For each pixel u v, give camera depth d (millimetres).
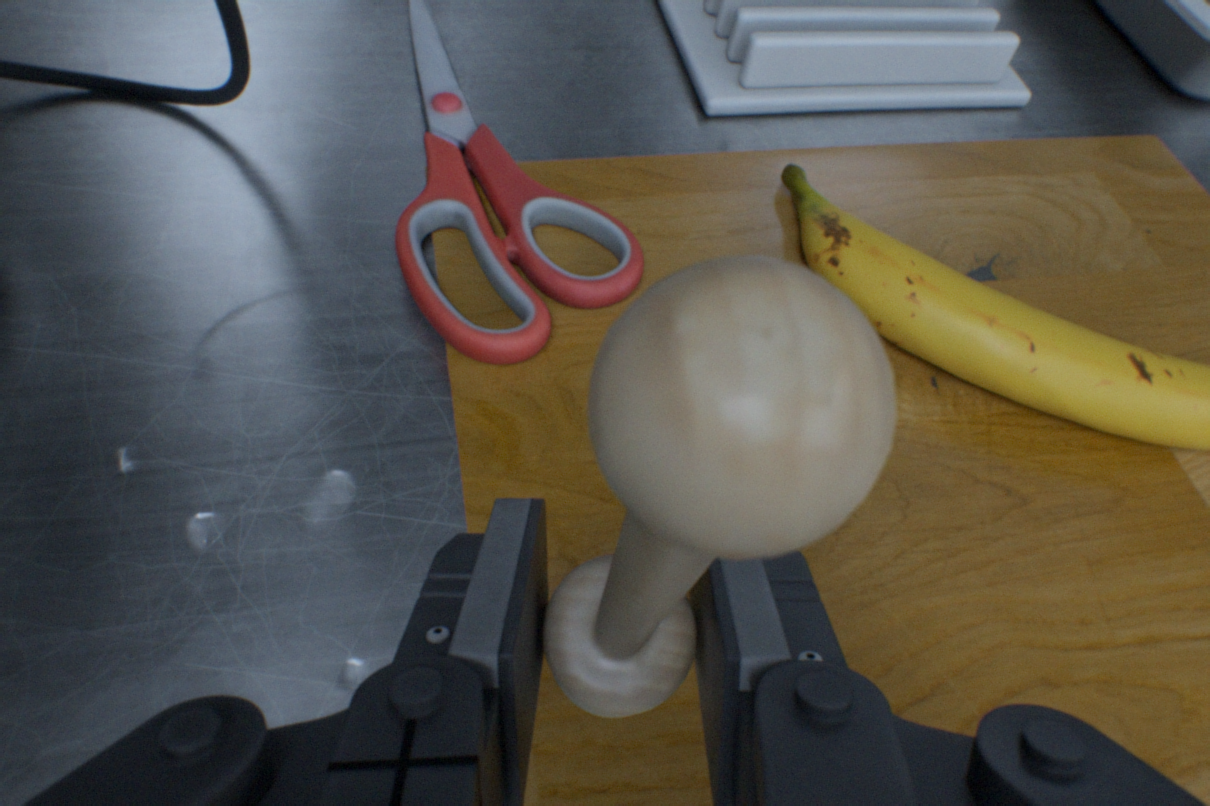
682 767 190
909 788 66
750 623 88
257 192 283
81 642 193
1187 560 235
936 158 331
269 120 305
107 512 212
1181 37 368
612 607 74
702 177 309
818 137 333
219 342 246
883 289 254
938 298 248
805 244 276
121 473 219
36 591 199
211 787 66
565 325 262
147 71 315
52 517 210
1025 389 245
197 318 250
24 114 295
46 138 289
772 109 335
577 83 337
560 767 187
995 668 211
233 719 73
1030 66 382
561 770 187
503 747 87
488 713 81
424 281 251
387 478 226
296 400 237
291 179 289
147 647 194
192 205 277
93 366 237
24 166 280
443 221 276
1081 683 211
